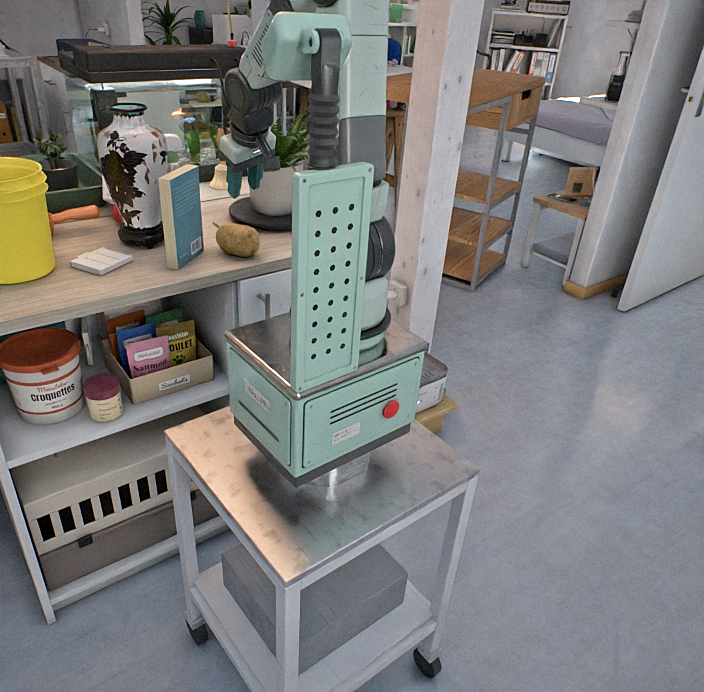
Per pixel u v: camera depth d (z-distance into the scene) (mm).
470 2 1790
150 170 1261
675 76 2746
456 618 1544
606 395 2430
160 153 1265
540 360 2628
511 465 2045
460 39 1831
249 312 1369
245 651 1205
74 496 1364
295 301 766
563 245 3414
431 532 1778
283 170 1447
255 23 4137
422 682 1399
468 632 1513
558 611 1578
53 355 1257
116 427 1324
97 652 1415
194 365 1432
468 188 3088
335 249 766
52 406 1287
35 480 1361
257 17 4066
